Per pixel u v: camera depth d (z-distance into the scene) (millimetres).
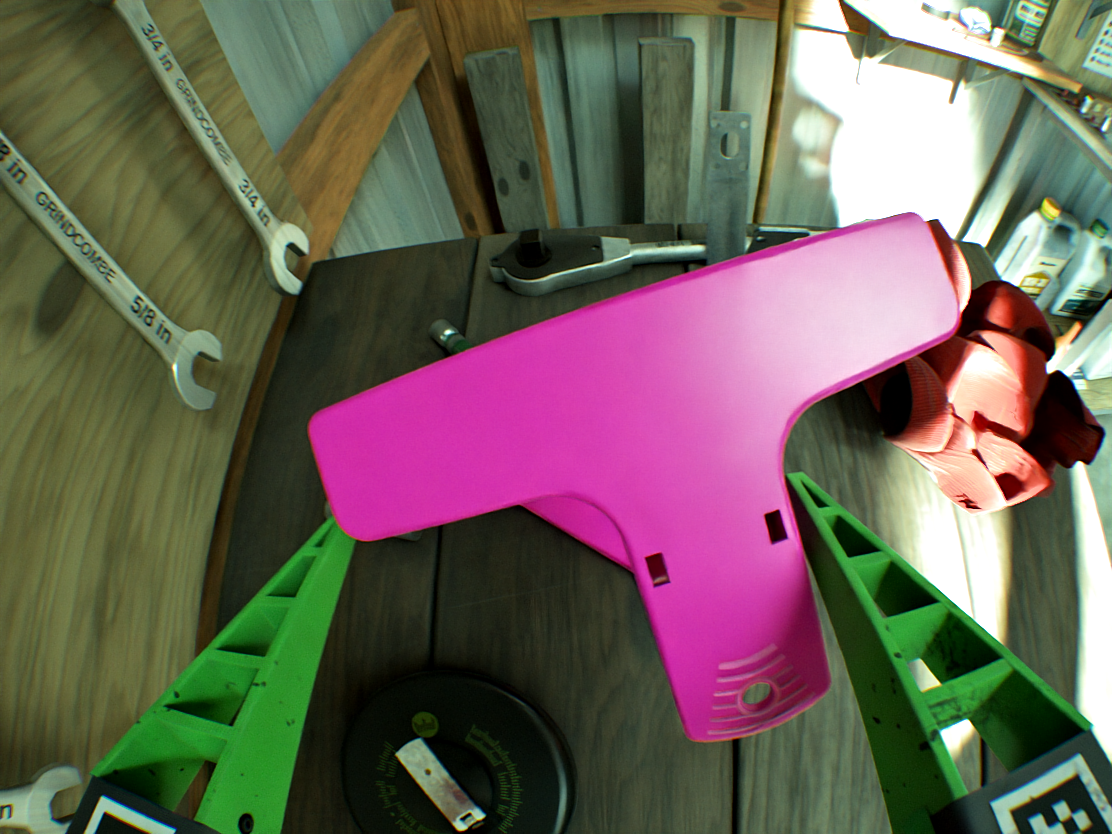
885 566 74
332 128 391
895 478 238
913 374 202
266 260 258
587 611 229
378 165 610
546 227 1012
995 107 673
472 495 91
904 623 61
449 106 745
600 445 89
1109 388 781
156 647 178
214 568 253
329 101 403
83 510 149
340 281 355
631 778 188
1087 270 743
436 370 92
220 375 254
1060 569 191
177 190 203
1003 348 213
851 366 84
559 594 234
